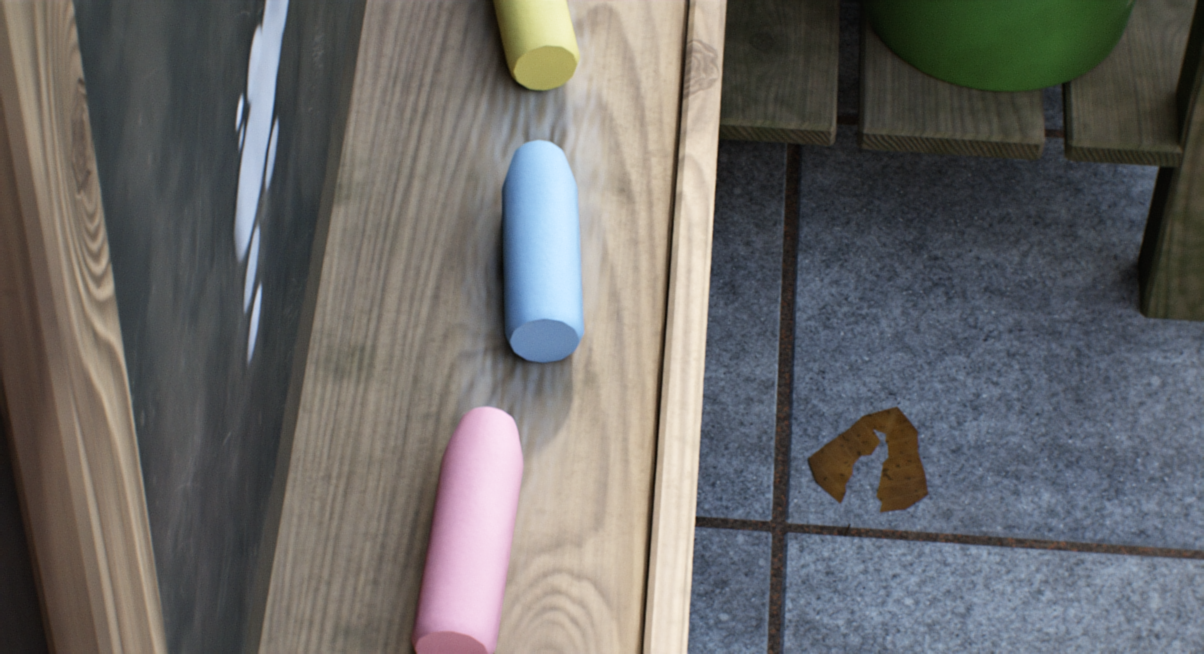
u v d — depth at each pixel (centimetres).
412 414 96.0
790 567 164.3
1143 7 172.5
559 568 92.4
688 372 95.1
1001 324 175.4
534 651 90.5
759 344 174.1
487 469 91.8
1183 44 170.7
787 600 163.0
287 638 90.6
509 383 96.9
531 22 103.8
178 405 71.0
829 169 182.7
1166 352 174.3
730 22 171.1
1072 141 166.0
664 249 100.5
